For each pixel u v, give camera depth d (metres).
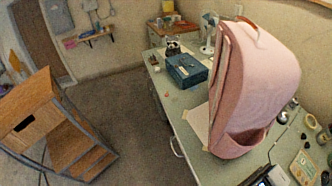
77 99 1.687
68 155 0.542
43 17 1.342
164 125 1.229
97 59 1.983
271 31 0.507
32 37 1.392
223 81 0.269
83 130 0.588
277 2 0.402
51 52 1.690
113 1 1.597
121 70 2.251
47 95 0.396
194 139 0.407
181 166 0.820
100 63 2.039
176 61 0.751
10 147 0.189
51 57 1.727
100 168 0.768
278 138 0.286
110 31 1.514
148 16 1.895
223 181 0.241
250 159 0.274
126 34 1.937
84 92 1.829
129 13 1.775
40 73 0.588
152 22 1.750
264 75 0.152
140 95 1.672
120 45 2.000
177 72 0.653
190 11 1.372
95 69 2.062
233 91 0.204
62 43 1.611
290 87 0.133
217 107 0.307
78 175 0.562
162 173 0.782
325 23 0.171
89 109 1.499
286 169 0.168
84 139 0.674
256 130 0.243
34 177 0.475
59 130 0.716
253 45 0.185
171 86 0.691
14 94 0.398
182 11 1.570
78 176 0.561
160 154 0.947
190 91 0.636
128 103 1.562
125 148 1.018
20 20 1.131
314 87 0.275
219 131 0.263
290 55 0.145
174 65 0.712
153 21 1.755
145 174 0.782
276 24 0.459
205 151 0.355
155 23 1.665
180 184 0.675
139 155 0.950
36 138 0.334
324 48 0.204
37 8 1.218
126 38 1.972
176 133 0.445
